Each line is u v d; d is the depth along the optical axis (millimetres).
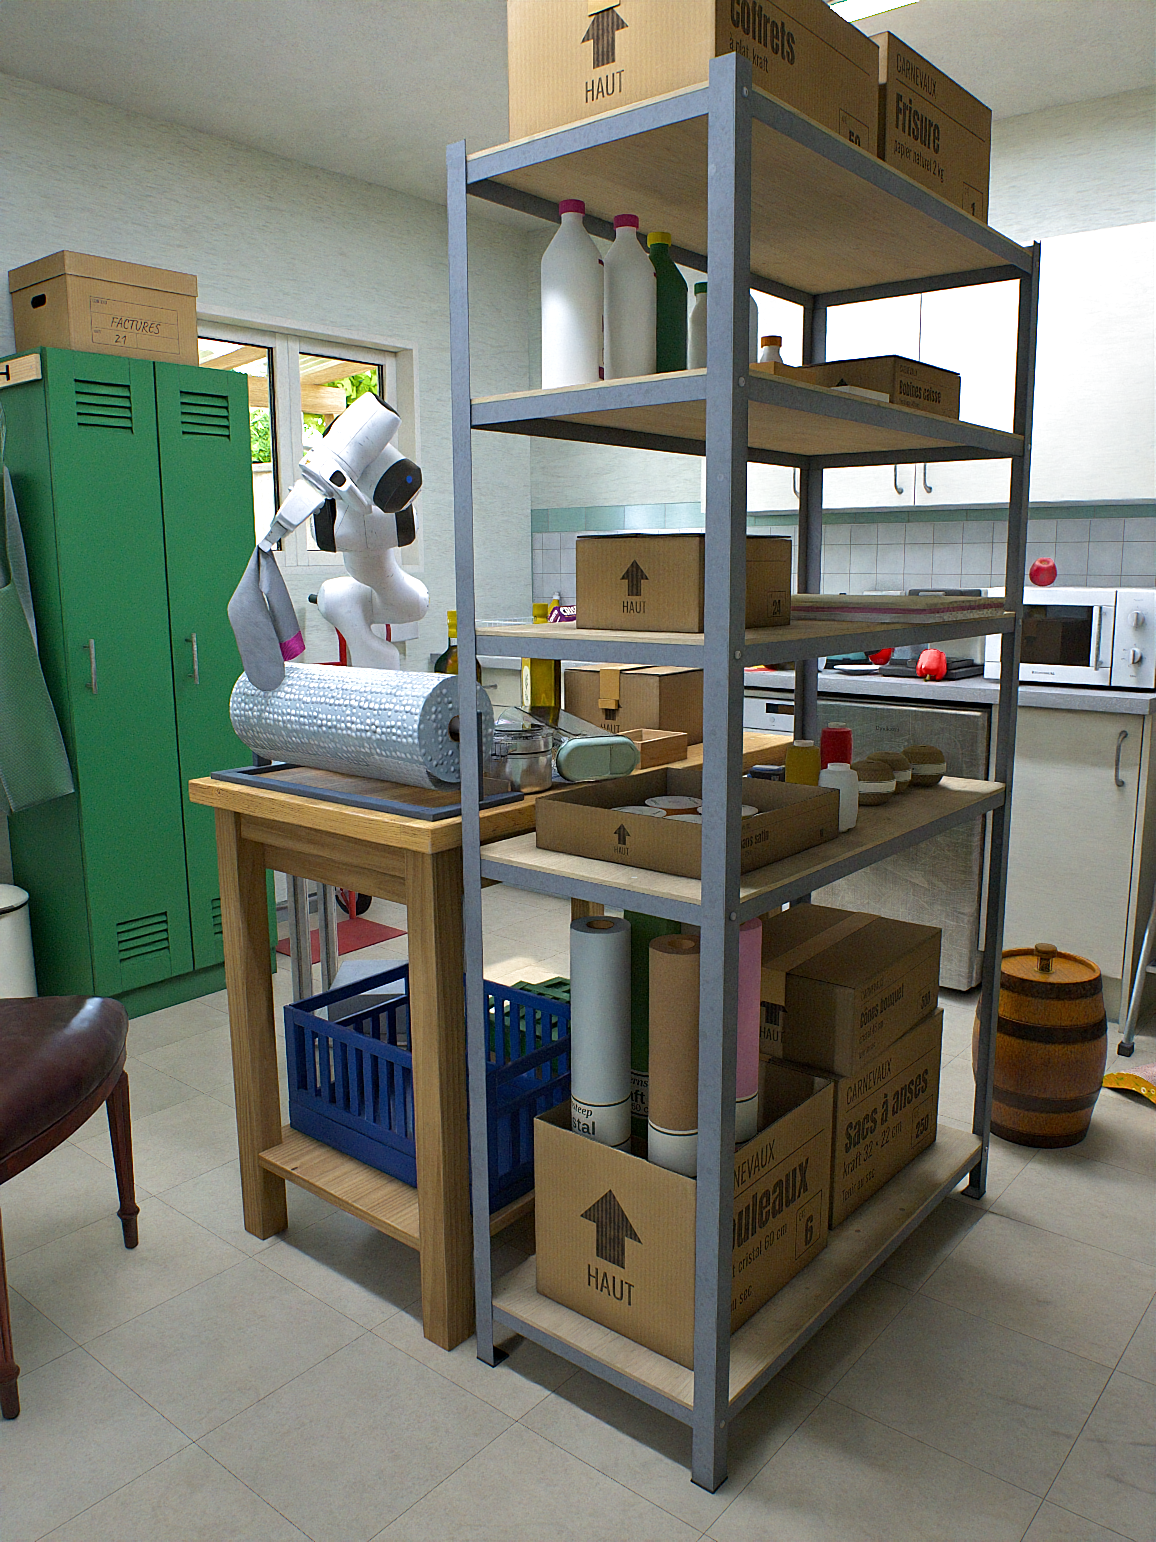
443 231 4374
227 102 3340
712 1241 1499
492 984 2312
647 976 1790
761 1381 1643
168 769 3234
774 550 1616
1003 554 3684
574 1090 1742
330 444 1884
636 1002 1806
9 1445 1645
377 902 4380
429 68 3132
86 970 3158
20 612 2962
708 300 1305
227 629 3331
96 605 3017
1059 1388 1755
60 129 3230
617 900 1522
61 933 3223
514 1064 1939
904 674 3457
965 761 3211
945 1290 2006
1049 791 3134
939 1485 1570
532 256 4720
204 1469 1607
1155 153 3244
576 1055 1726
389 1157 2052
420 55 3049
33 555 3016
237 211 3695
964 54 3044
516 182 1590
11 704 2964
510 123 1506
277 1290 2020
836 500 3675
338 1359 1841
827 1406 1728
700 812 1783
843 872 1660
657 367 1684
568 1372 1810
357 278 4091
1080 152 3369
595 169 1539
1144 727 2955
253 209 3739
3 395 3003
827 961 2038
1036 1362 1815
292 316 3902
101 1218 2244
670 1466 1613
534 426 1701
